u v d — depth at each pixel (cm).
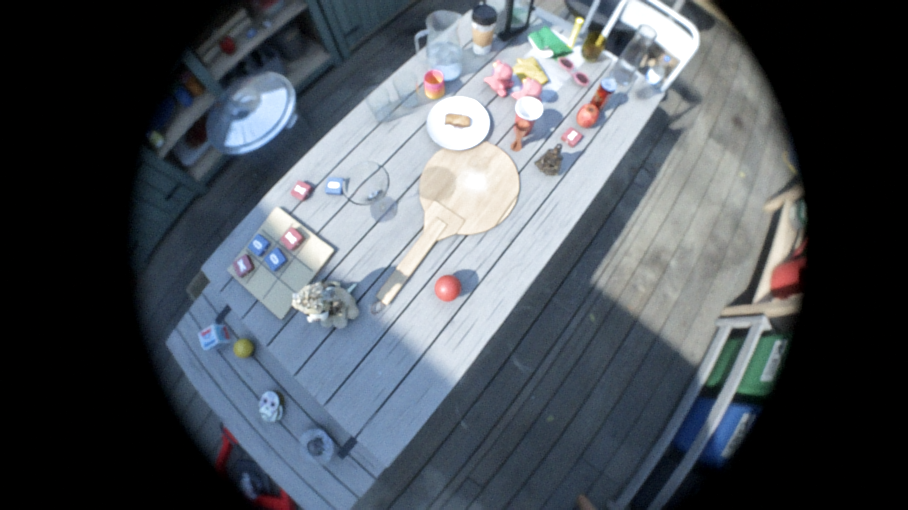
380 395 73.8
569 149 93.4
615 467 131.9
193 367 99.9
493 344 147.6
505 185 88.9
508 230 86.0
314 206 87.2
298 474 92.3
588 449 134.5
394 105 97.0
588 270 158.2
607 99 89.6
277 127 123.4
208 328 97.3
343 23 171.9
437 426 137.1
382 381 74.8
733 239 164.1
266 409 93.4
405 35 201.3
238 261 79.2
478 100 97.9
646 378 143.5
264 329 77.5
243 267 78.8
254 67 178.9
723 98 193.5
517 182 89.2
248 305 79.1
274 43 164.7
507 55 103.6
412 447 134.3
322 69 183.6
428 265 83.0
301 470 92.1
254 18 142.6
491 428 137.2
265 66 162.1
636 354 146.7
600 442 135.4
